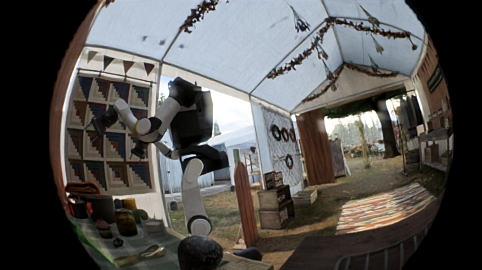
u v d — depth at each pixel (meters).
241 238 1.787
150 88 1.314
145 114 1.239
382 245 0.097
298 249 0.170
